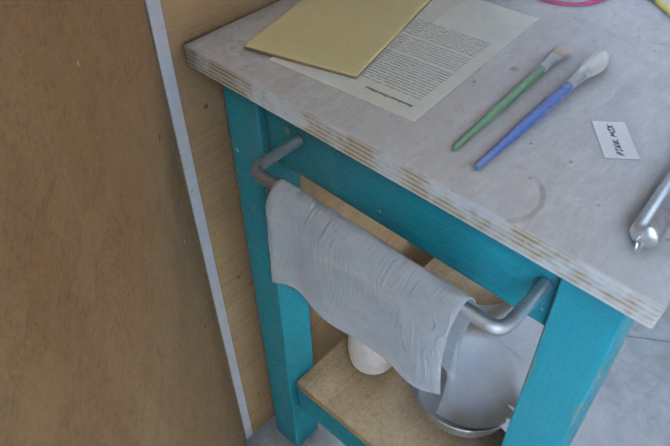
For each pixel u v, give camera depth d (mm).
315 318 1162
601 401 1236
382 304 550
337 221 554
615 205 468
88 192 444
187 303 744
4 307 321
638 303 412
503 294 558
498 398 950
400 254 525
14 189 336
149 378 577
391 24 657
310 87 585
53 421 373
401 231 614
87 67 448
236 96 674
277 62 616
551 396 569
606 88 580
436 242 585
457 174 495
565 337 516
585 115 550
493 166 502
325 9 683
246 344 1027
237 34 658
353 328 614
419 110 556
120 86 521
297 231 583
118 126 514
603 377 566
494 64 610
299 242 593
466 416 971
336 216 557
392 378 1035
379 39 635
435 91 577
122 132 524
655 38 646
